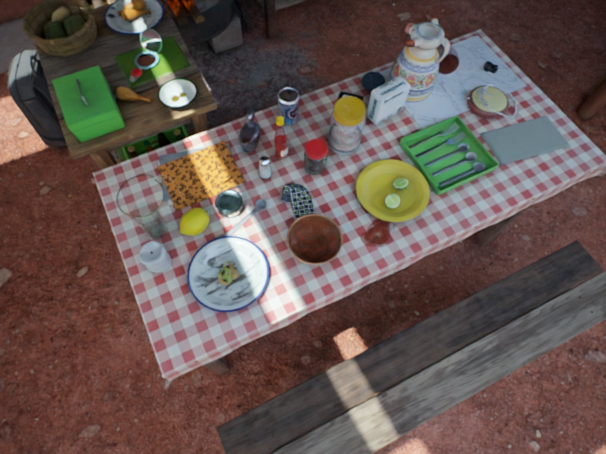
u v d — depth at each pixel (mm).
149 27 1597
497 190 1311
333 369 1366
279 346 1828
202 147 1379
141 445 1658
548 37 2663
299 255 1182
